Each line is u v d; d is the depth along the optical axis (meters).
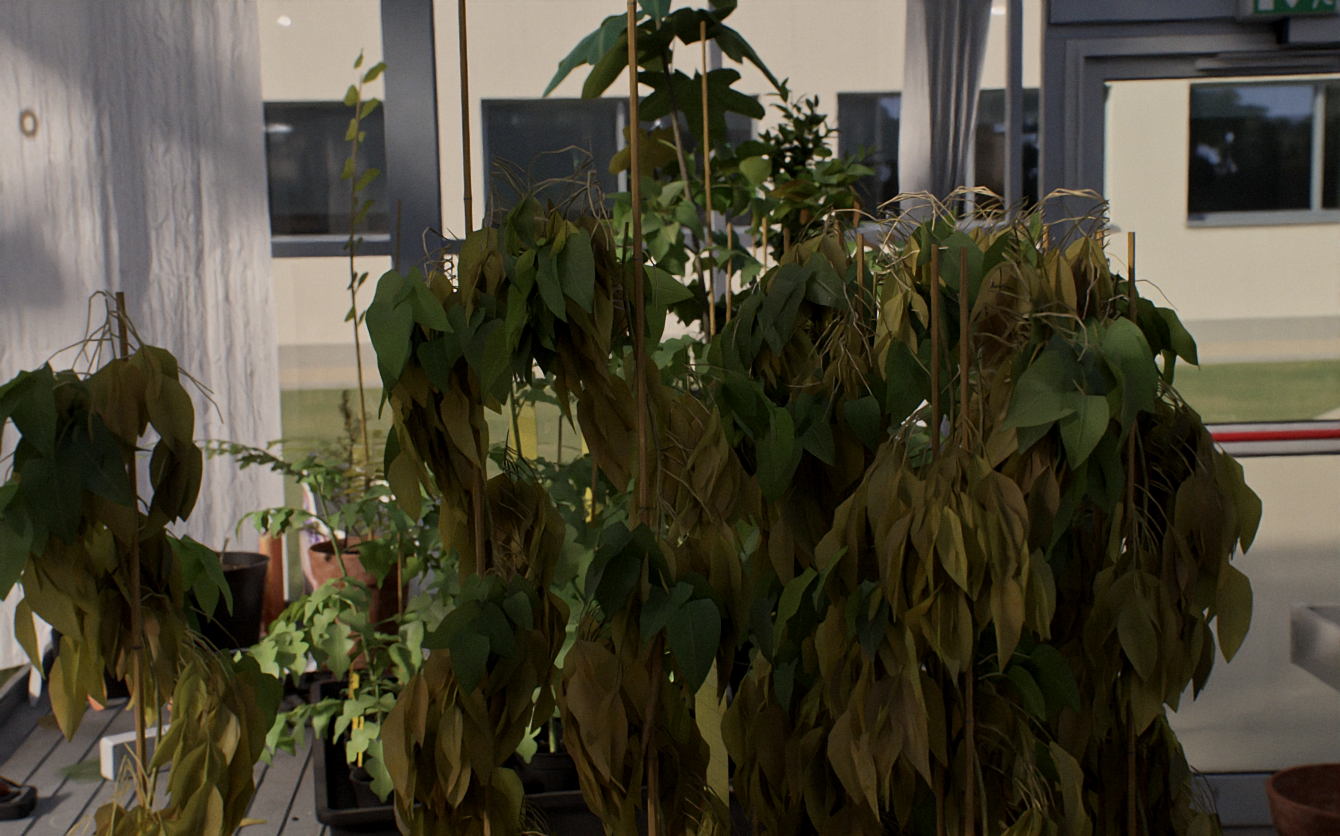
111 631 1.549
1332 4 5.184
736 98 3.769
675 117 3.652
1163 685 1.680
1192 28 5.253
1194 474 1.726
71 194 4.878
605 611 1.633
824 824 1.836
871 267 3.238
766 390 1.908
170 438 1.449
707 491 1.670
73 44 4.835
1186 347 1.826
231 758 1.501
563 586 2.902
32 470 1.406
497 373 1.698
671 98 3.650
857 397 1.780
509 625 1.816
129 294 4.933
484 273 1.804
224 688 1.526
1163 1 5.214
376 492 3.062
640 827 3.068
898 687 1.497
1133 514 1.712
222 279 4.997
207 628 4.285
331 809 2.979
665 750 1.757
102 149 4.871
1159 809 1.851
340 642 2.827
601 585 1.624
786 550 1.816
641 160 3.706
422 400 1.843
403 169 5.031
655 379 1.720
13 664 5.059
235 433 5.031
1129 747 1.763
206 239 4.989
